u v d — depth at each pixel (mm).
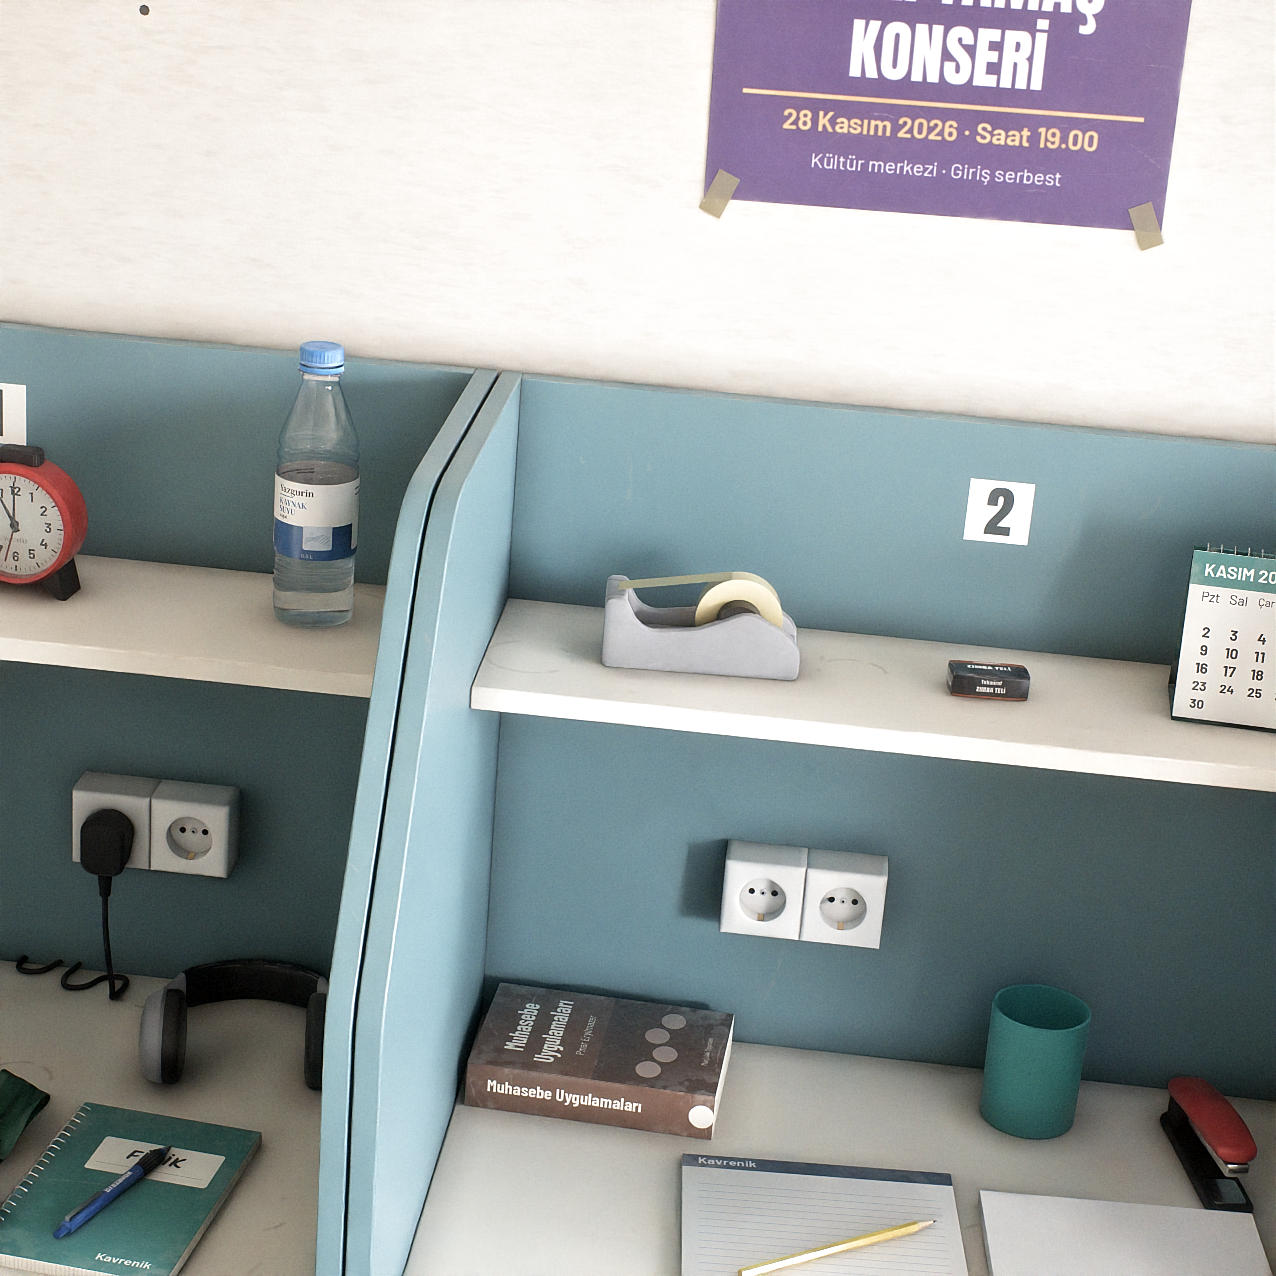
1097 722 1930
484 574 1919
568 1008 2157
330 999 1632
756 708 1904
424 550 1710
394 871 1652
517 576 2084
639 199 2003
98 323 2076
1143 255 1984
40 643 1920
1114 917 2140
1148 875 2125
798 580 2064
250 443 2065
